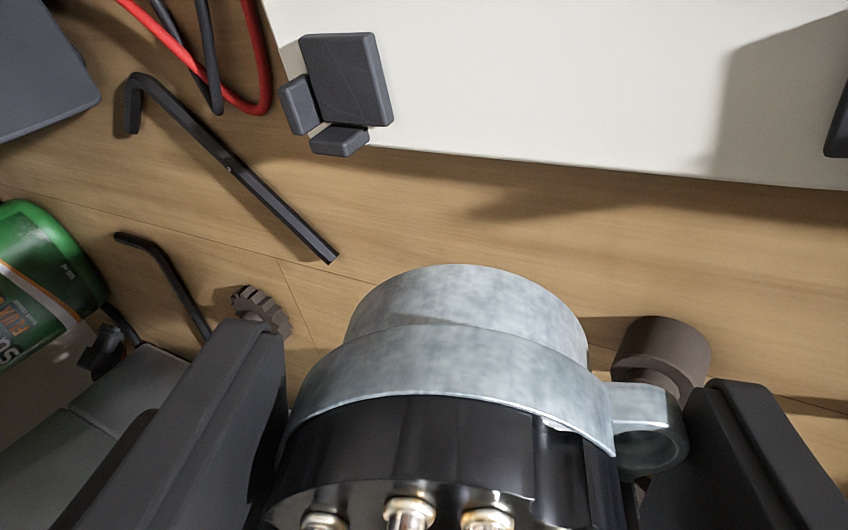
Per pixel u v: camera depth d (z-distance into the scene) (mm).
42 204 332
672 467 70
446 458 53
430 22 106
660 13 85
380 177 159
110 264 335
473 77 108
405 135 127
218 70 161
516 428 57
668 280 127
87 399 341
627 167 103
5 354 323
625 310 140
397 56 115
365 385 62
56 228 331
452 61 109
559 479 58
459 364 61
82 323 459
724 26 81
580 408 62
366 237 180
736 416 63
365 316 81
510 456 54
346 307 215
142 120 211
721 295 123
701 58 85
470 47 105
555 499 56
